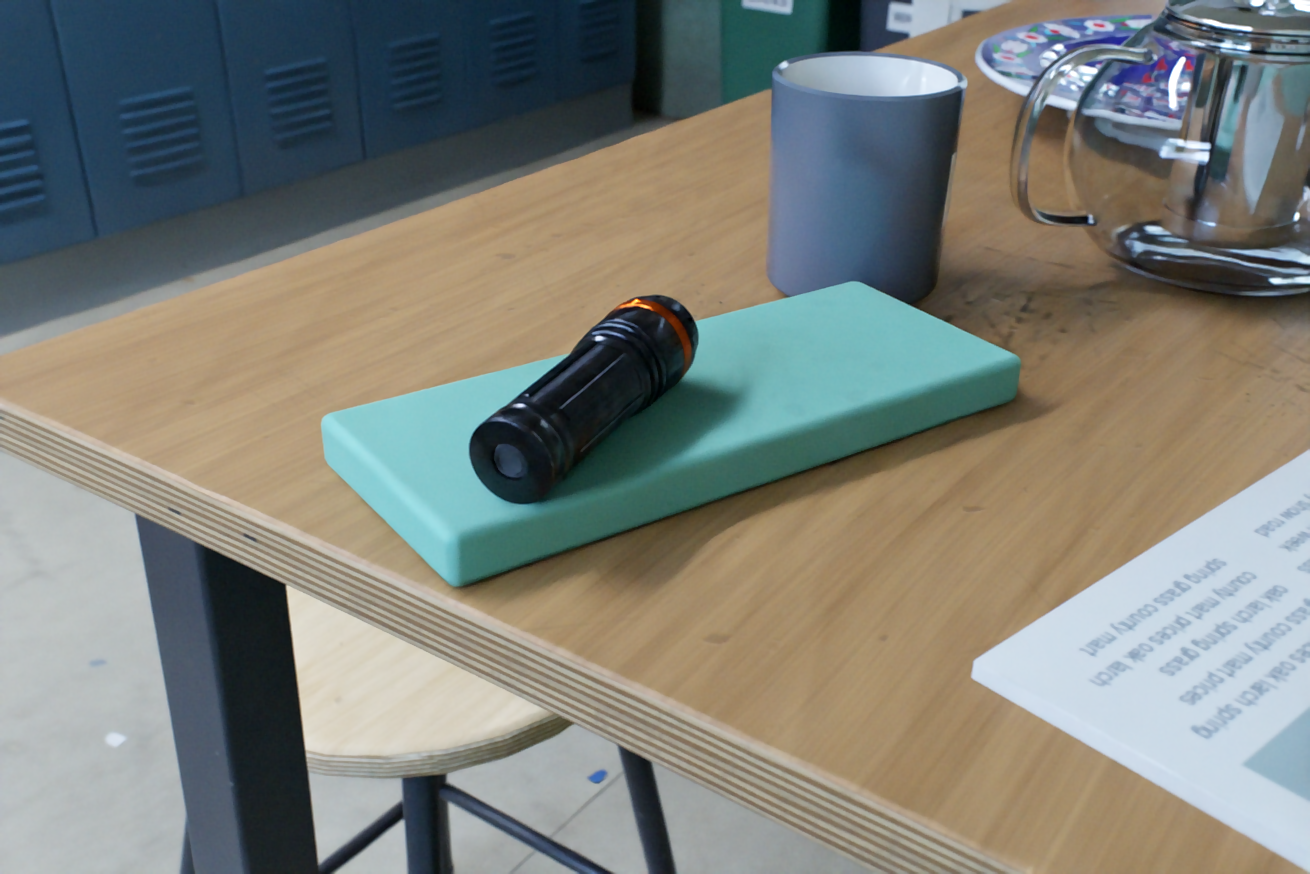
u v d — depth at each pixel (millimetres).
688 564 440
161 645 612
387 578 432
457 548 416
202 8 2475
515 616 413
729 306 625
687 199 754
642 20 3638
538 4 3162
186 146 2522
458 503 430
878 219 598
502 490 430
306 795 663
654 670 392
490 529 421
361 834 1183
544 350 578
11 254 2322
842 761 361
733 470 470
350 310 609
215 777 629
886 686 388
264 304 612
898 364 527
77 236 2406
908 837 347
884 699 383
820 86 644
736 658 398
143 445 499
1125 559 449
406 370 558
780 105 600
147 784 1440
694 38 3569
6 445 534
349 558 440
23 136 2282
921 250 614
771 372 518
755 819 1411
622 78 3486
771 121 615
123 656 1622
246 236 2710
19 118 2270
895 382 513
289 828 661
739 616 416
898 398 505
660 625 411
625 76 3493
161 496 487
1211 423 535
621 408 454
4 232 2302
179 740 635
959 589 431
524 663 408
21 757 1474
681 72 3629
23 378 542
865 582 433
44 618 1684
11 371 547
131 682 1582
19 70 2249
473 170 3169
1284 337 608
